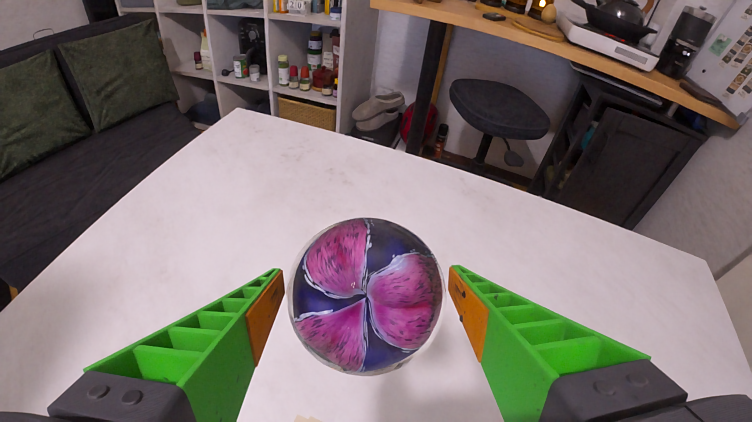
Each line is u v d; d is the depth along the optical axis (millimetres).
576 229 528
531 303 96
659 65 835
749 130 635
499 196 568
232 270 410
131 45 1142
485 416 307
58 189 919
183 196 495
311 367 334
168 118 1276
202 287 387
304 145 620
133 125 1216
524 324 83
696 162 840
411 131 1289
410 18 1403
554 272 456
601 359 69
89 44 1020
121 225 438
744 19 640
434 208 530
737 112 630
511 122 893
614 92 863
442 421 302
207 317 93
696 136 793
